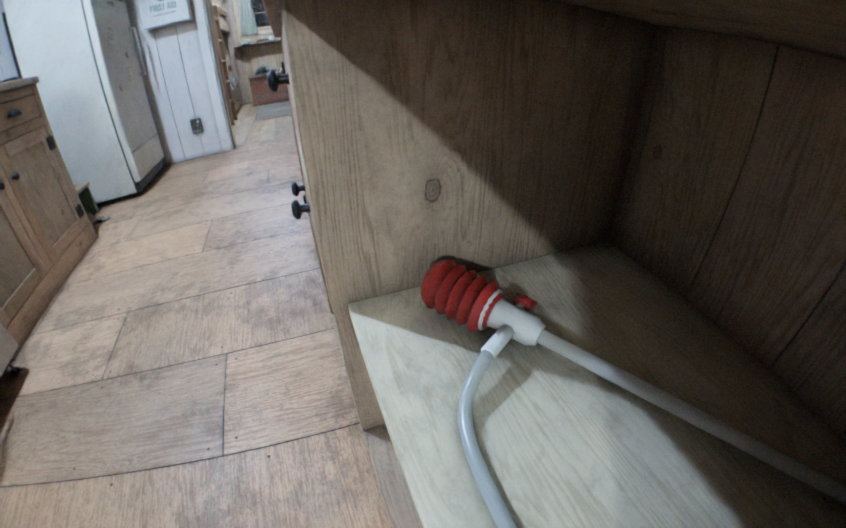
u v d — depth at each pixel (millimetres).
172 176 2268
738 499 211
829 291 240
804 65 212
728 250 358
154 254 1367
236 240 1432
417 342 393
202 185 2041
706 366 335
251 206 1716
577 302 440
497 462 275
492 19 308
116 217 1740
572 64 363
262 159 2396
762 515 193
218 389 813
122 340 940
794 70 224
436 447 290
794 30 157
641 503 229
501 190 435
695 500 221
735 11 171
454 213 430
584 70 372
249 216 1620
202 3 1980
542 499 245
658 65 383
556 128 408
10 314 849
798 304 277
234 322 1018
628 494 237
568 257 526
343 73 297
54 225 1187
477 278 382
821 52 185
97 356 877
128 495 561
